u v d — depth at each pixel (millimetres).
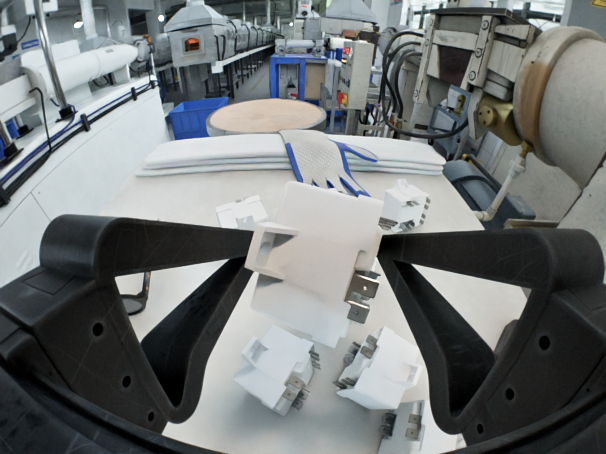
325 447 137
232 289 74
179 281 236
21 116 585
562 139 264
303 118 718
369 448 135
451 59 514
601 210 142
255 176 383
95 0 3483
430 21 527
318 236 79
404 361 145
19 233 437
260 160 385
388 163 394
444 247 51
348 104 970
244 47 3740
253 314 217
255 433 142
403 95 1072
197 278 241
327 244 77
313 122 693
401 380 136
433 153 413
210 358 183
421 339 59
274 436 142
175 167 383
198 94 3779
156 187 360
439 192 377
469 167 821
